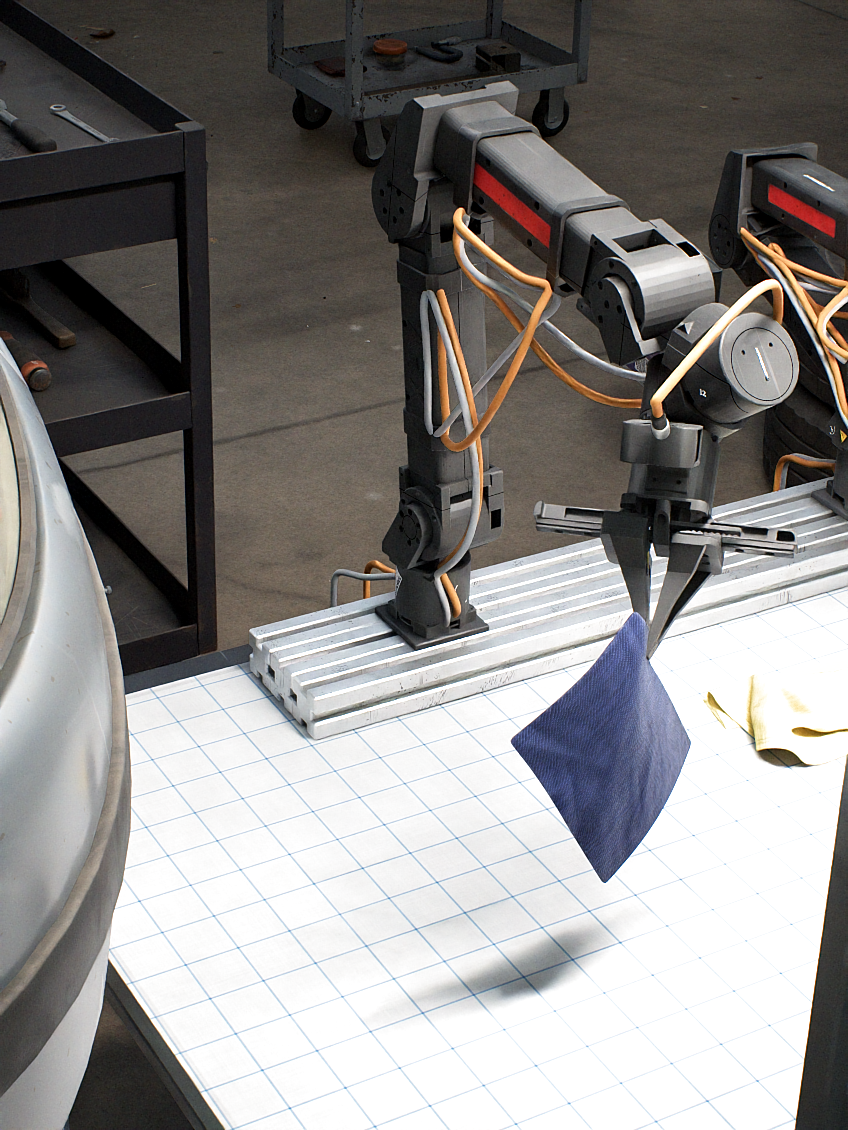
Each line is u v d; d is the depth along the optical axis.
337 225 4.783
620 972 1.566
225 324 4.320
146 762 1.773
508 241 4.726
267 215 4.824
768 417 3.743
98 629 0.875
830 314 1.979
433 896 1.634
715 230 2.190
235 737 1.806
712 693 1.854
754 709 1.817
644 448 1.414
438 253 1.694
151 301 4.408
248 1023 1.511
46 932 0.761
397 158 1.670
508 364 4.191
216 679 1.879
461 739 1.811
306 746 1.797
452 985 1.550
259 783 1.752
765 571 1.976
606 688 1.452
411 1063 1.481
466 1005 1.532
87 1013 0.825
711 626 1.972
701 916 1.621
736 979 1.562
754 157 2.131
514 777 1.766
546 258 1.574
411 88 5.043
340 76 5.205
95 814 0.812
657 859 1.679
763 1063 1.489
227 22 6.056
